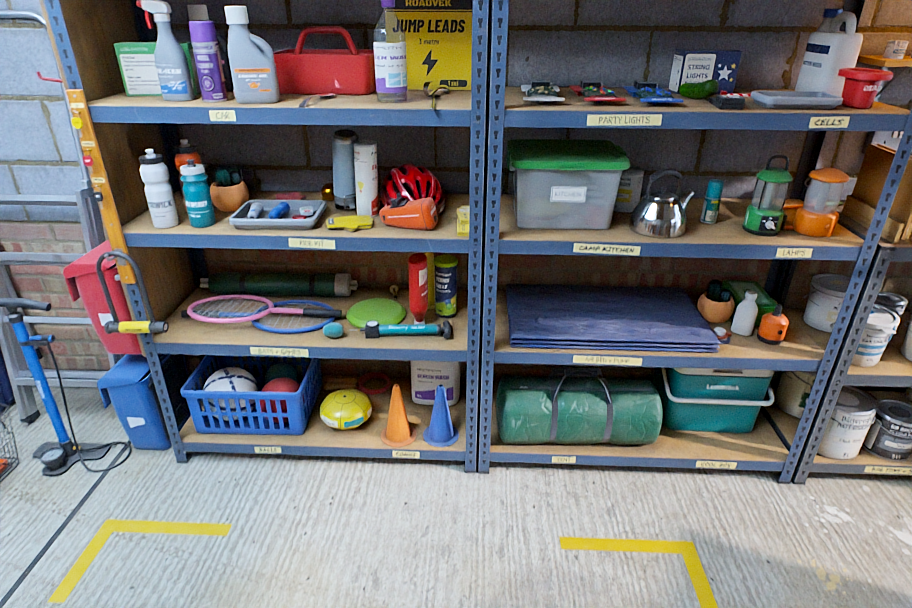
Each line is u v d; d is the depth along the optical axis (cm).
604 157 170.7
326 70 170.4
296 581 173.0
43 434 230.5
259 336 195.5
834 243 167.8
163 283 205.0
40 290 237.0
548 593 169.7
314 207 191.1
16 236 226.2
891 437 200.9
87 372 228.4
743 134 196.3
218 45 158.5
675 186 205.5
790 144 197.1
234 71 155.3
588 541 185.9
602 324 194.5
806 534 188.6
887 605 166.7
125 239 175.1
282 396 204.6
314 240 172.4
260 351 191.8
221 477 210.2
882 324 180.9
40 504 198.9
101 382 203.4
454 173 206.9
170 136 204.5
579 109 153.1
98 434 230.6
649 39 184.1
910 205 163.1
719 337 192.5
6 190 217.5
